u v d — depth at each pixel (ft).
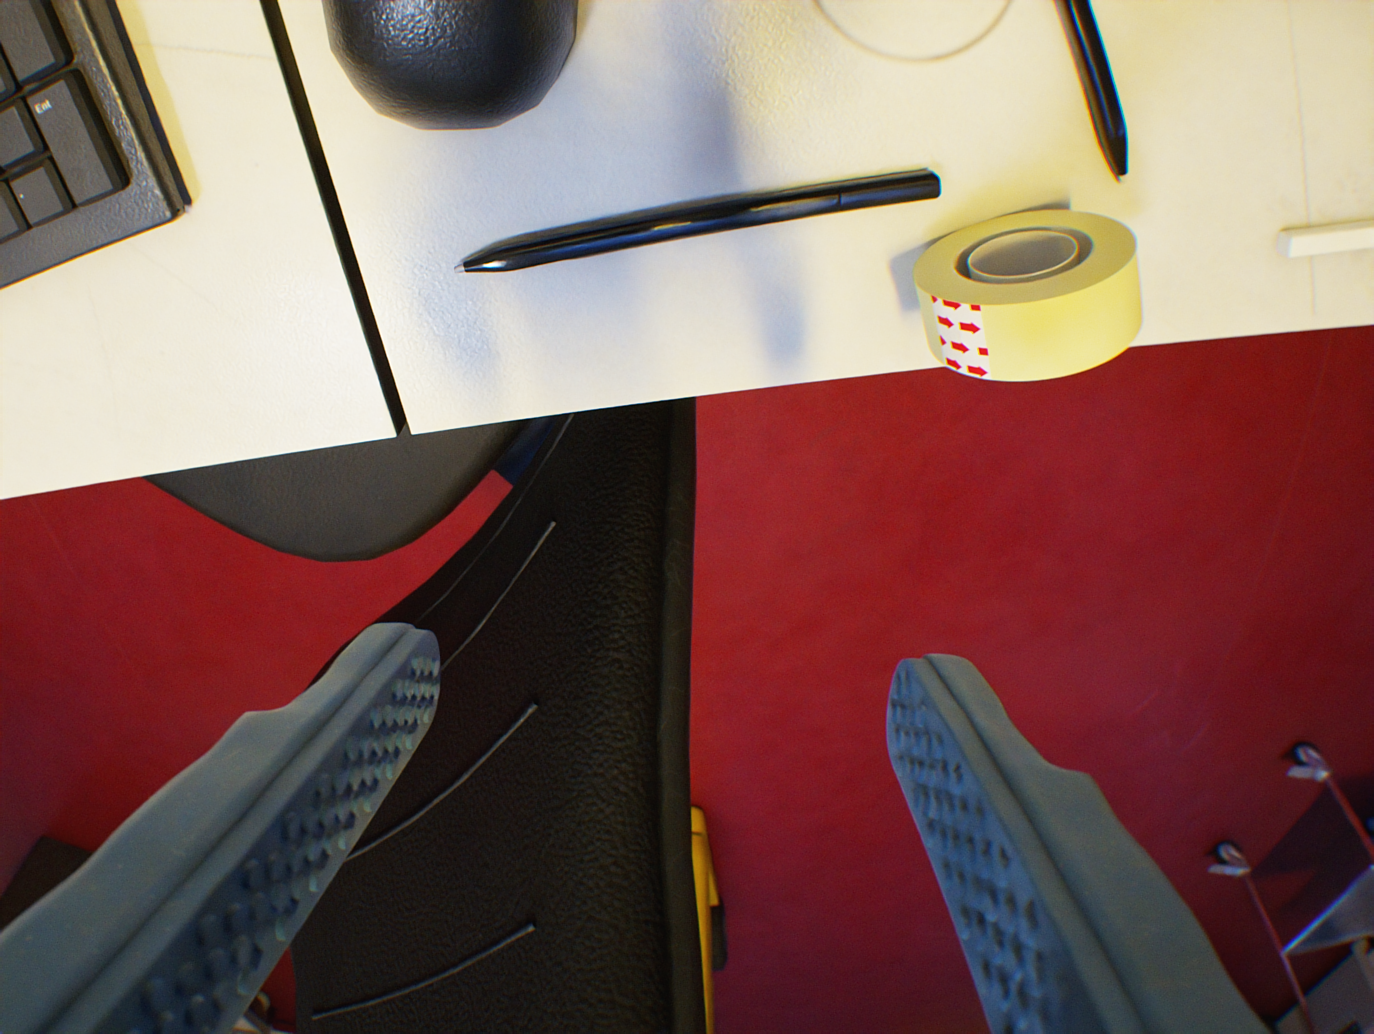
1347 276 0.496
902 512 3.981
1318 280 0.509
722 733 5.152
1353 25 0.381
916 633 4.406
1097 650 4.220
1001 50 0.502
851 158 0.581
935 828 0.271
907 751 0.321
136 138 0.635
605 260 0.674
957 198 0.577
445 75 0.527
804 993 7.303
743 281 0.659
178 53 0.628
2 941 0.175
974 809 0.236
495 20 0.490
